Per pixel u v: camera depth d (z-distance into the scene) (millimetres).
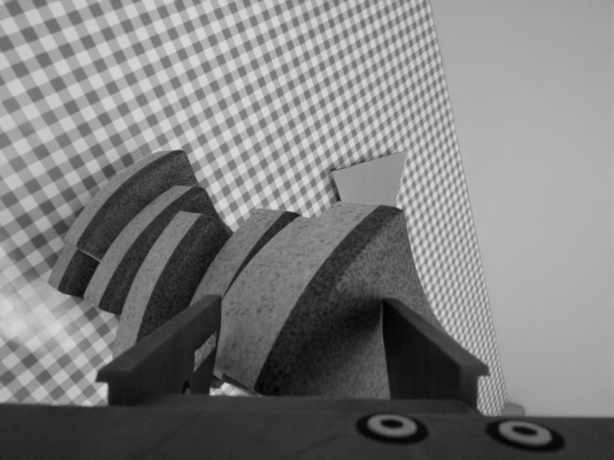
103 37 263
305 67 372
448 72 513
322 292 131
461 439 53
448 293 583
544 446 51
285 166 370
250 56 334
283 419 57
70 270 242
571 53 426
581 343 607
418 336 103
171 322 103
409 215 501
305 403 72
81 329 273
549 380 683
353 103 418
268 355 128
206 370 126
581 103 445
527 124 490
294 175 378
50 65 246
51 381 265
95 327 279
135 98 280
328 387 134
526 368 700
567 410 695
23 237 246
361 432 54
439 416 59
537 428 55
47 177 251
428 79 497
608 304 549
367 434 53
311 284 135
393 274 150
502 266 619
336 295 131
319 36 379
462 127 540
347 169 406
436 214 540
